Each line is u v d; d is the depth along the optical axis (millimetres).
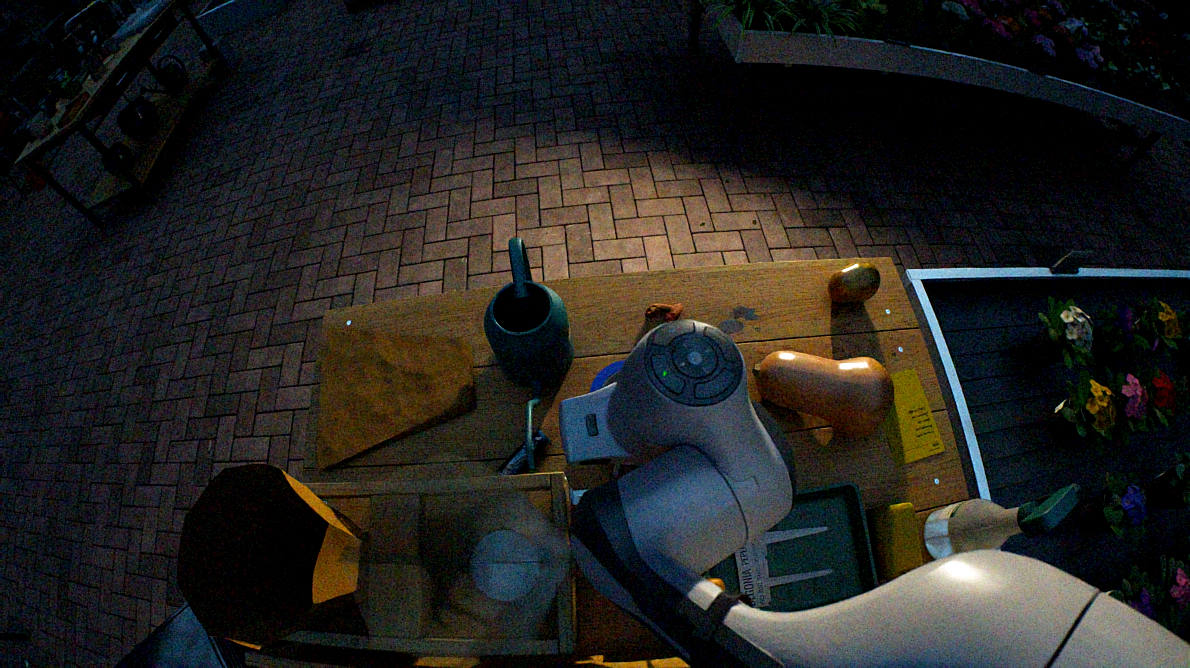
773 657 184
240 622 454
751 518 311
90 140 1945
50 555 1666
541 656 594
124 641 1469
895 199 1849
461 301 827
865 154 1973
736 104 1877
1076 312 668
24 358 2268
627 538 297
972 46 1437
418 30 2881
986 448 742
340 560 490
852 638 164
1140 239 1584
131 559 1616
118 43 2236
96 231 2630
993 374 795
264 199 2343
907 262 1717
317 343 1900
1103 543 607
